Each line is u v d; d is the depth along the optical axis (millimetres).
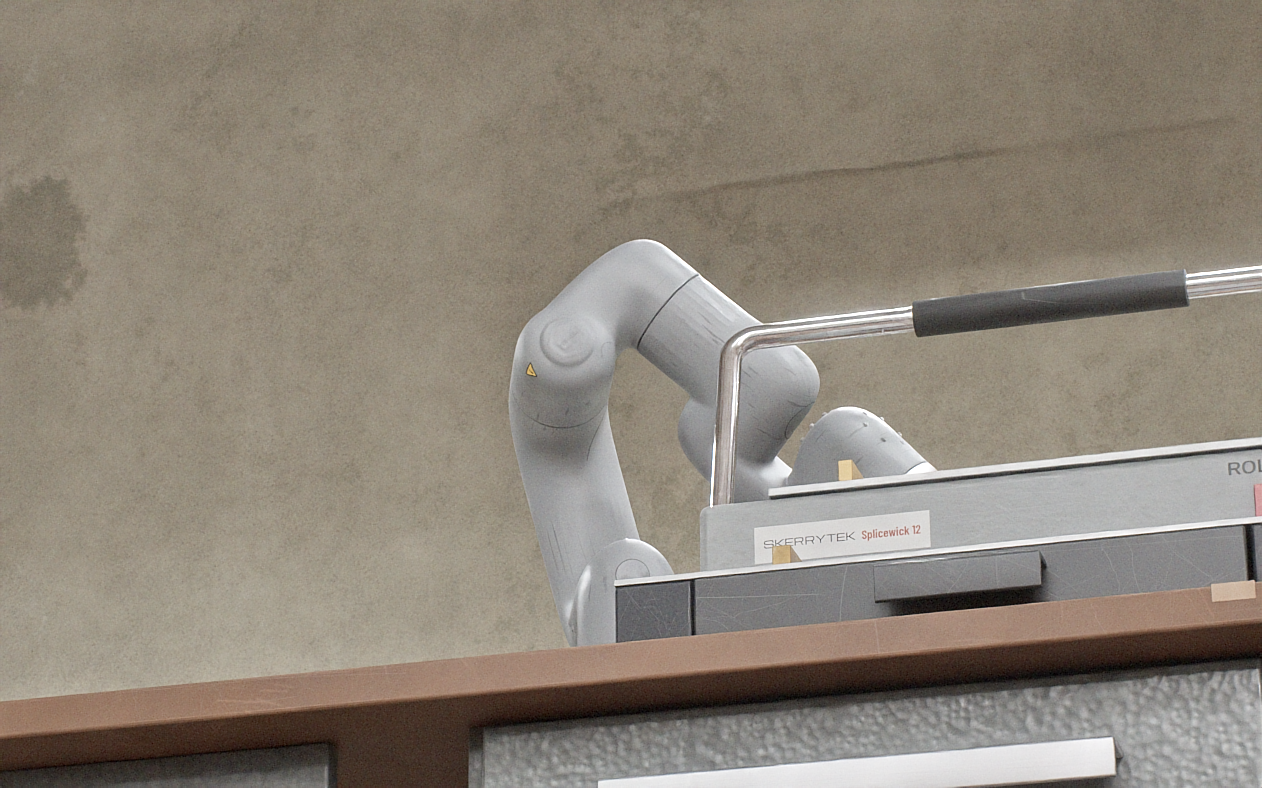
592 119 6445
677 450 6160
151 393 6485
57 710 2251
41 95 6789
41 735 2250
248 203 6577
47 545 6427
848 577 2242
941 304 2716
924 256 6168
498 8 6585
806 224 6252
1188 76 6158
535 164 6443
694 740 2178
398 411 6334
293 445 6366
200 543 6345
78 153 6718
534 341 2891
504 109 6503
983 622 2107
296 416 6386
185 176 6635
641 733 2189
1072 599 2197
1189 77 6157
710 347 2901
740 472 2908
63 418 6515
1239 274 2665
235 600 6284
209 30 6740
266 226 6548
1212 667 2107
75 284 6614
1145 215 6085
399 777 2333
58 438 6503
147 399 6482
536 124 6473
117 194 6661
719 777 2129
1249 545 2225
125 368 6519
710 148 6359
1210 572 2179
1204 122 6118
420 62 6588
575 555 2961
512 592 6146
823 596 2241
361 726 2234
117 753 2283
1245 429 5896
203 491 6382
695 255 6289
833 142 6297
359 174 6535
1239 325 5966
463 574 6184
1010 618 2103
